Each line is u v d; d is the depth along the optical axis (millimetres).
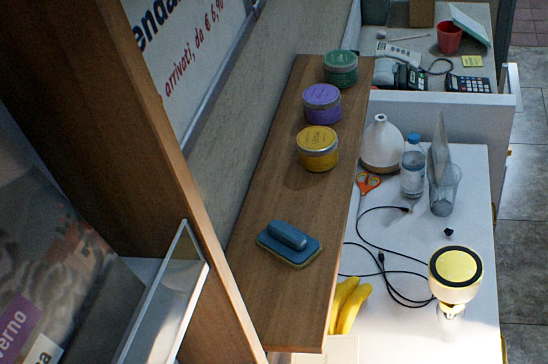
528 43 3885
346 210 945
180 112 694
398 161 1574
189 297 491
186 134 707
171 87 667
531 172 2962
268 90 1088
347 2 2010
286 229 860
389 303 1296
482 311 1283
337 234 906
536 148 3100
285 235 854
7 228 361
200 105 750
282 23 1166
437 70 2055
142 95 381
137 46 372
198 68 742
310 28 1431
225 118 867
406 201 1527
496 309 1287
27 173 379
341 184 987
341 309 1284
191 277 506
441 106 1652
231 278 574
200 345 653
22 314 367
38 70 366
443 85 1988
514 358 2206
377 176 1587
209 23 771
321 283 838
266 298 819
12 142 369
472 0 3096
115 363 447
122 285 467
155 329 469
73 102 385
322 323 790
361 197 1529
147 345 458
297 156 1039
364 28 2268
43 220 390
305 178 998
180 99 693
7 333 355
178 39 680
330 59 1169
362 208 1508
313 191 975
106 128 402
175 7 668
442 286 1006
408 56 2063
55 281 397
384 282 1338
